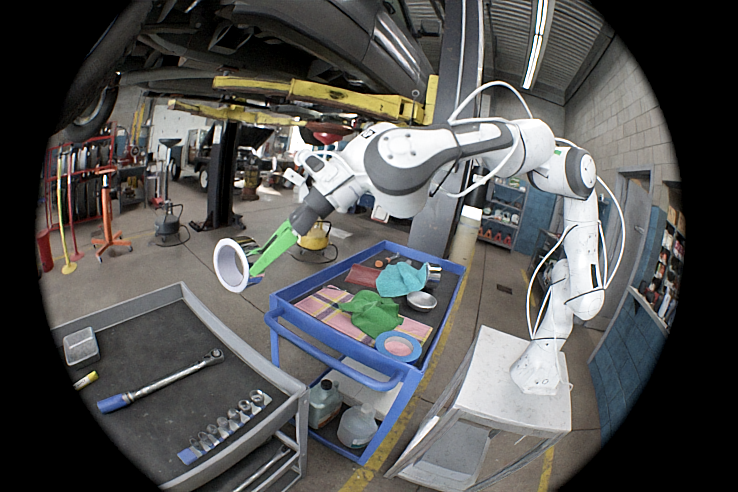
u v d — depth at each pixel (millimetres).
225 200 3621
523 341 738
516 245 5287
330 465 749
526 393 477
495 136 321
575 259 422
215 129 3014
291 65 1394
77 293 919
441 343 1856
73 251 1322
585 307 364
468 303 2578
